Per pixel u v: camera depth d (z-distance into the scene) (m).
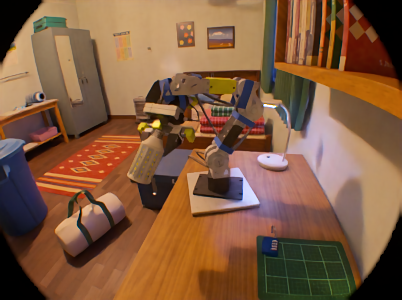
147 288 0.395
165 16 3.283
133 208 1.672
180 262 0.454
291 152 1.178
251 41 3.175
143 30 3.475
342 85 0.206
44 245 1.284
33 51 2.745
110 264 1.175
